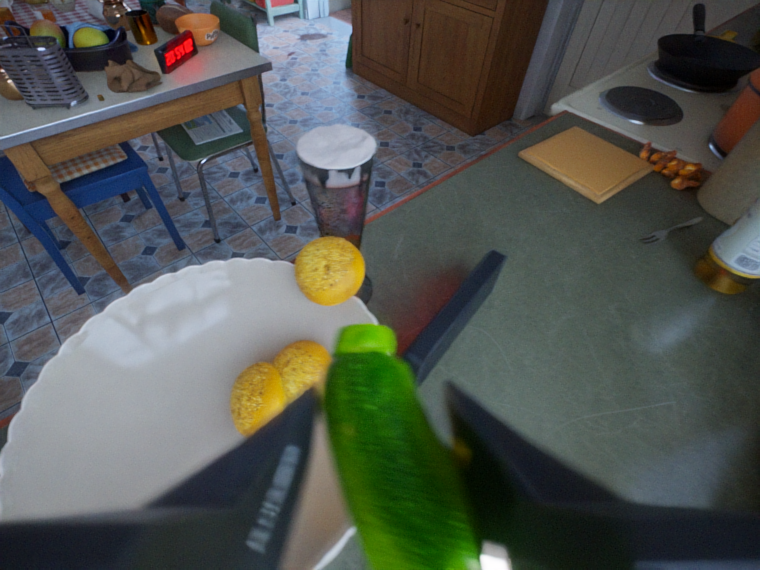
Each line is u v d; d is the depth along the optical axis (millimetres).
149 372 393
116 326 383
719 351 475
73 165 1384
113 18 1464
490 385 440
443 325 404
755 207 468
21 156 1104
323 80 2988
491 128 2579
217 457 81
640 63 1055
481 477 89
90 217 1931
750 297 531
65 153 1188
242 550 71
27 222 1335
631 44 2144
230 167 2229
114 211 1964
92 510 304
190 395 400
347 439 107
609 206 651
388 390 112
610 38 2204
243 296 432
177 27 1367
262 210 1994
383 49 2718
